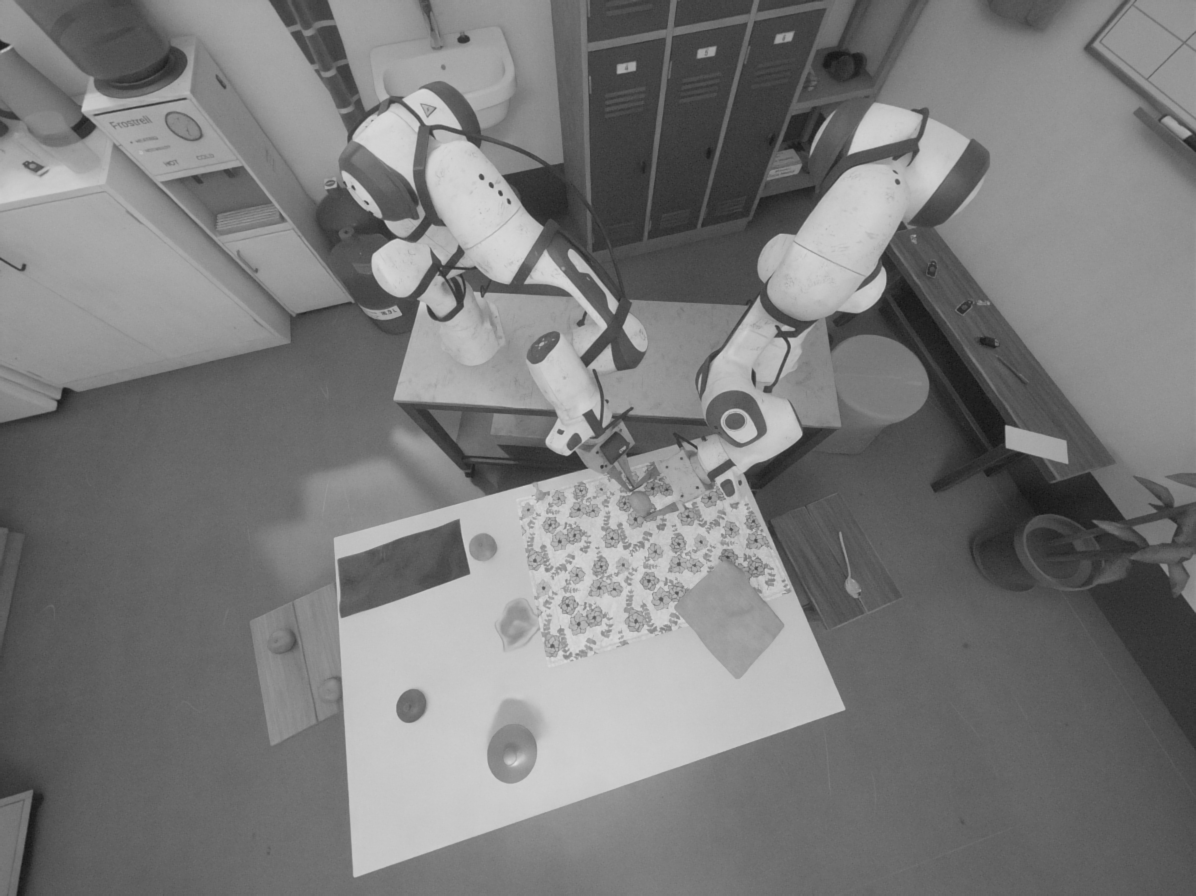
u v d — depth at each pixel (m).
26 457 1.903
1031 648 1.568
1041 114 1.405
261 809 1.425
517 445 1.648
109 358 1.878
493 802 0.822
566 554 0.988
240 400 1.993
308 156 1.830
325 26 1.481
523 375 1.207
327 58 1.489
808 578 1.240
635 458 1.074
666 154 1.784
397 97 0.572
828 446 1.790
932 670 1.547
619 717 0.870
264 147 1.657
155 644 1.615
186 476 1.860
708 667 0.901
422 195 0.578
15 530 1.783
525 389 1.191
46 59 1.383
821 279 0.562
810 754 1.459
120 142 1.351
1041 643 1.574
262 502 1.812
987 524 1.735
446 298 0.990
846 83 1.896
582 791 0.826
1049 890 1.323
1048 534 1.514
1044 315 1.542
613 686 0.890
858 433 1.641
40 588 1.696
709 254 2.276
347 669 0.909
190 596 1.677
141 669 1.585
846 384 1.529
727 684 0.889
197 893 1.349
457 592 0.963
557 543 0.997
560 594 0.956
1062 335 1.505
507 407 1.176
